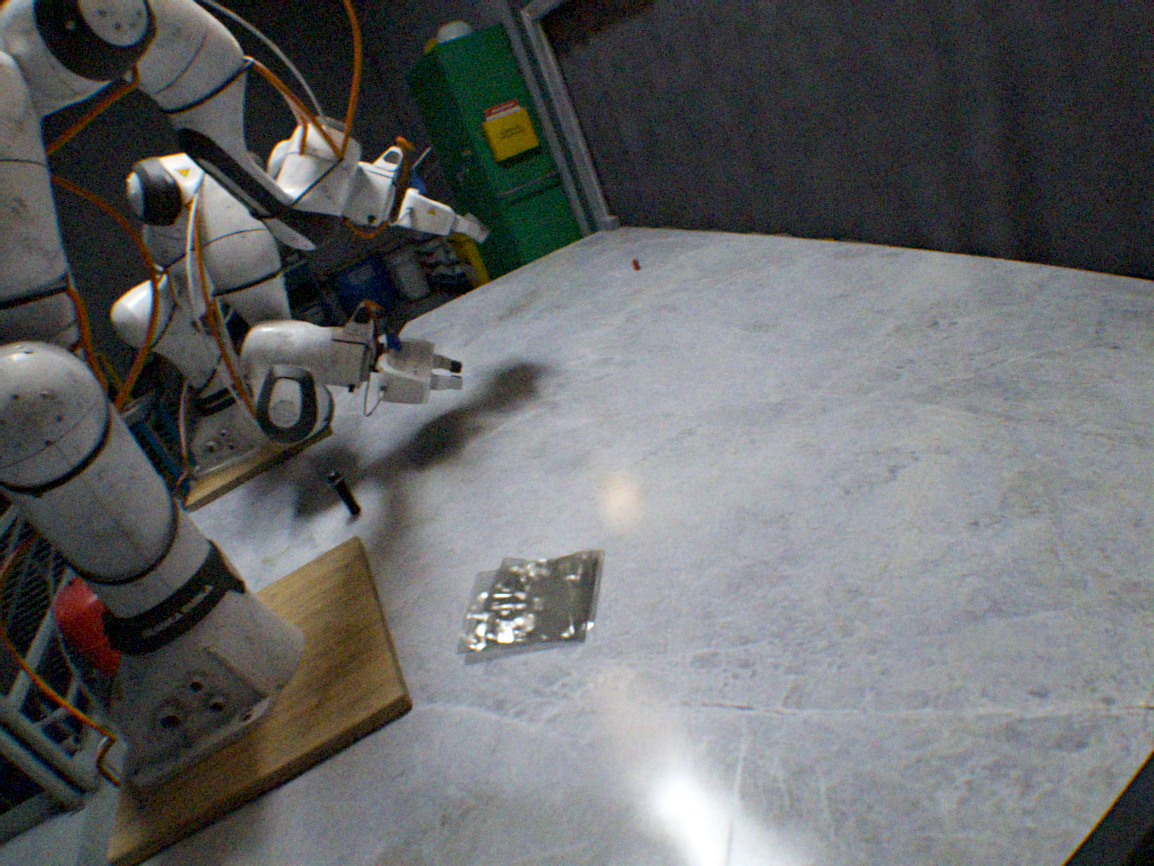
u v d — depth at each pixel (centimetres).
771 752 38.3
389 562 72.8
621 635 51.6
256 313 89.8
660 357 96.6
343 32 568.7
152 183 78.9
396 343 91.0
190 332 108.7
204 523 102.9
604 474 73.7
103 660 180.0
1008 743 32.7
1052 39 64.0
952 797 31.5
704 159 138.4
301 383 84.9
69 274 47.9
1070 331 65.4
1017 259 84.7
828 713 39.2
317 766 48.8
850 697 39.6
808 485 59.7
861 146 99.7
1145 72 57.0
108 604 48.2
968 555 45.7
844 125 100.5
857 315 86.7
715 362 88.9
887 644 42.0
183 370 112.3
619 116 157.9
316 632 62.4
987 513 48.5
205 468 120.1
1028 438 53.8
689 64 124.7
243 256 81.3
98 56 40.6
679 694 44.7
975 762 32.6
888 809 32.4
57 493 40.1
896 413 64.4
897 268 96.2
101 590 47.0
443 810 42.0
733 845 33.8
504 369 115.3
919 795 32.4
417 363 91.3
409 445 100.4
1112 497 44.4
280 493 102.2
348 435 114.3
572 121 176.5
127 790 49.4
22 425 35.2
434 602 63.5
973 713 35.2
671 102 137.9
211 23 55.7
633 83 145.9
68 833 151.8
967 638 39.8
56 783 156.0
